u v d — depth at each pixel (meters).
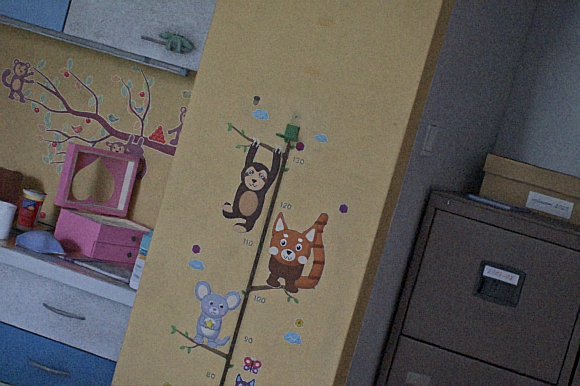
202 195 3.394
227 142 3.378
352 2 3.293
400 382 3.575
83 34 4.122
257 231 3.352
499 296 3.531
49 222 4.579
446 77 3.443
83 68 4.556
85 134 4.551
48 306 3.878
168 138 4.467
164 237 3.421
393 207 3.344
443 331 3.544
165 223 3.421
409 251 3.594
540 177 3.806
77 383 3.873
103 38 4.104
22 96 4.616
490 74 3.859
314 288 3.309
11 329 3.934
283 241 3.332
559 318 3.462
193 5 4.024
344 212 3.290
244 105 3.366
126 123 4.510
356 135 3.286
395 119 3.259
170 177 3.419
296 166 3.327
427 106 3.359
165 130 4.471
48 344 3.900
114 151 4.519
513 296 3.521
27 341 3.919
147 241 3.839
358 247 3.280
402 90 3.255
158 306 3.423
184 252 3.405
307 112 3.321
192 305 3.398
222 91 3.383
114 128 4.521
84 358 3.868
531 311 3.482
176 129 4.459
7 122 4.632
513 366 3.493
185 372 3.400
